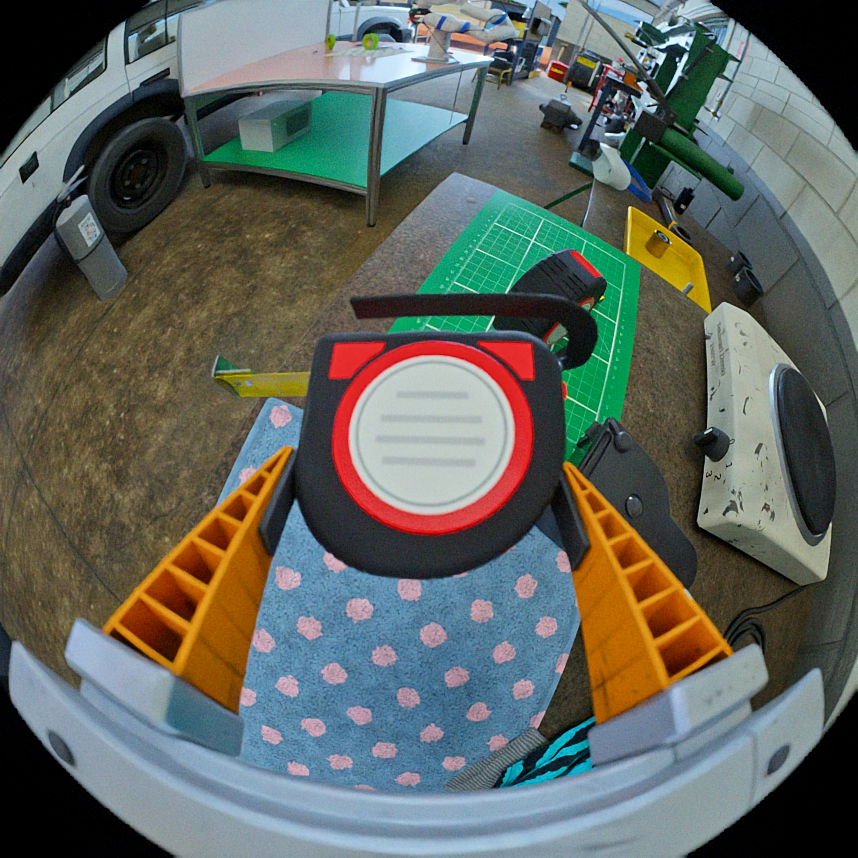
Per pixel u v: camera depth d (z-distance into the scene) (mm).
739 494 188
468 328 260
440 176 1779
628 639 54
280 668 160
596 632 67
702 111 946
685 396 276
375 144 1099
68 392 1015
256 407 219
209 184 1563
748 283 504
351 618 178
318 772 132
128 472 975
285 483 91
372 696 161
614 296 302
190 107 985
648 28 692
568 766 137
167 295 1259
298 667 162
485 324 264
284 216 1504
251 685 151
